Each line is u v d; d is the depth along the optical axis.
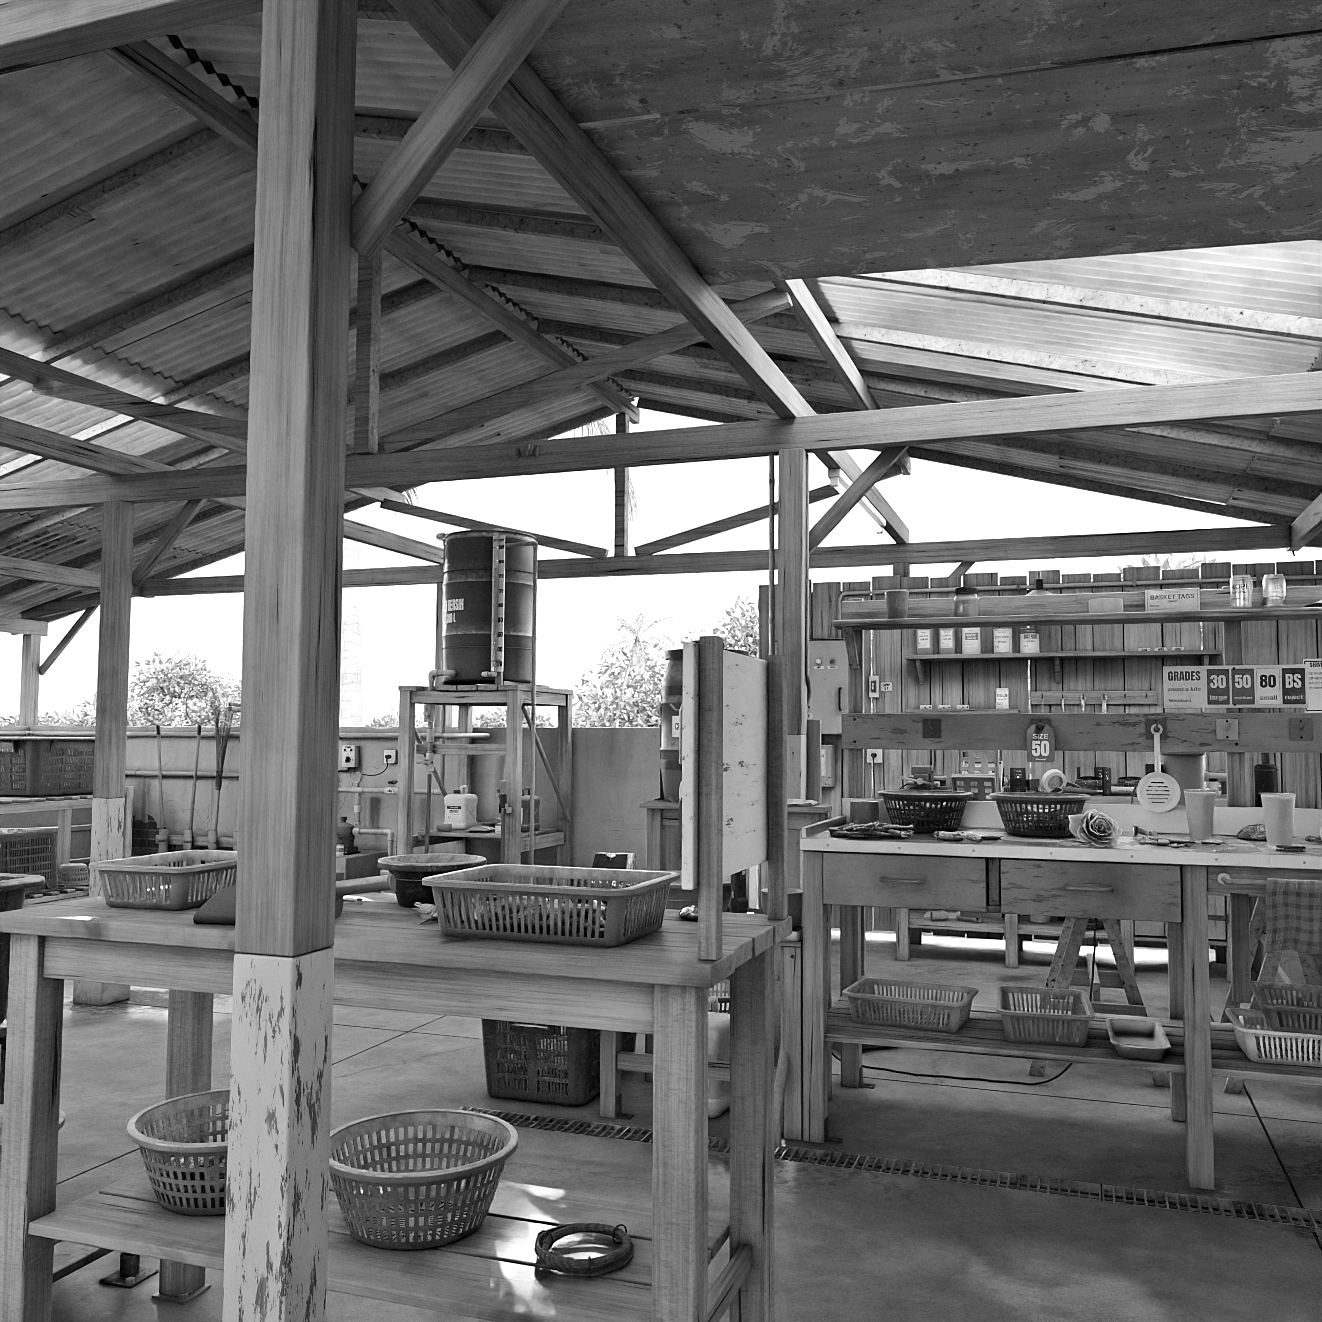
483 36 1.539
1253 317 3.721
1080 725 3.726
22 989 2.054
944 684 6.666
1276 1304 2.382
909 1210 2.847
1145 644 6.331
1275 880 2.931
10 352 5.217
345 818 7.567
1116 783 6.116
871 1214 2.822
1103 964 5.992
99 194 4.358
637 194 2.696
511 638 6.955
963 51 2.066
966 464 6.945
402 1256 1.896
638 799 7.247
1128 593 3.710
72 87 3.906
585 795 7.365
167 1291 2.380
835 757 6.842
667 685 3.968
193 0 1.632
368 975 1.843
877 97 2.229
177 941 1.932
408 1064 4.089
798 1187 2.989
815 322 4.563
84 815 7.794
